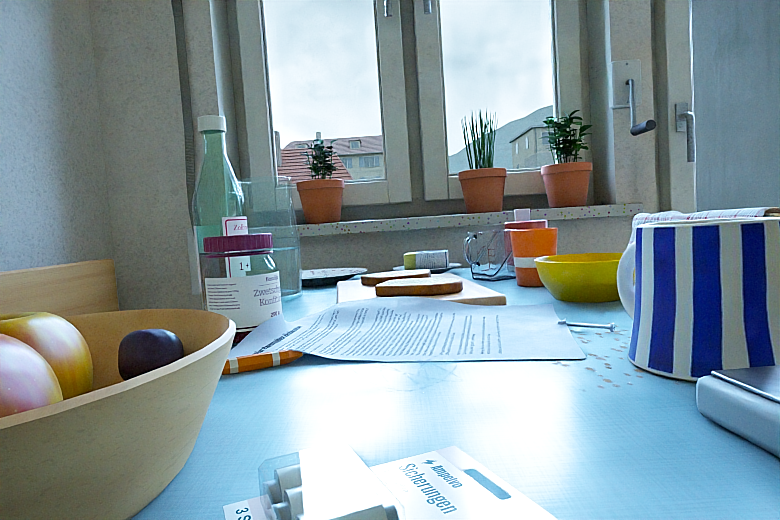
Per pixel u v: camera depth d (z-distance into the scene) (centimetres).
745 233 29.9
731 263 30.1
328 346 46.9
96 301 112.8
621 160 129.2
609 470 21.4
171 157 130.5
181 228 131.6
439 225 124.9
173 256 132.1
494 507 18.8
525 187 138.0
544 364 37.1
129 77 129.2
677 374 31.7
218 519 19.6
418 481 21.0
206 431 28.6
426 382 34.7
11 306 87.9
